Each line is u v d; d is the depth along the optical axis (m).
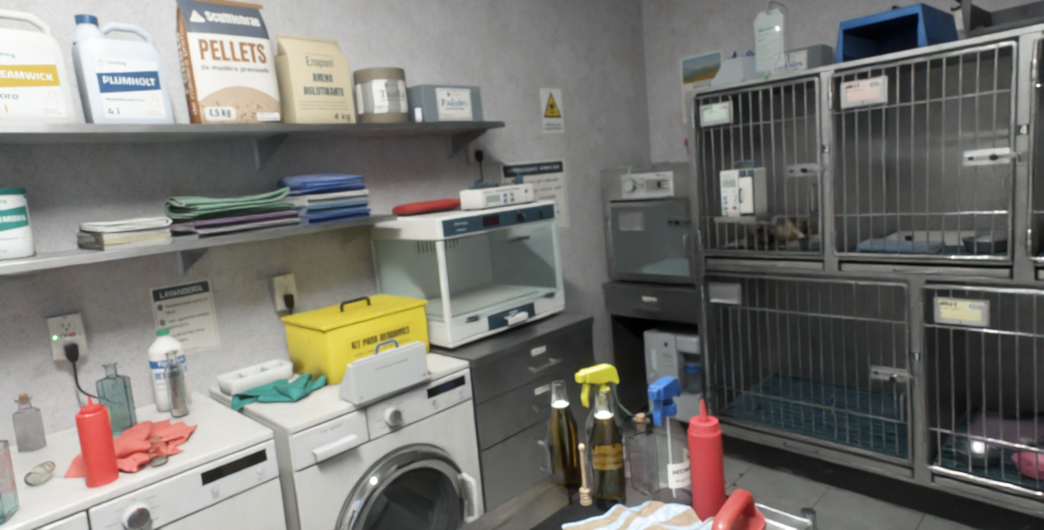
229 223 1.825
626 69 3.591
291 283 2.167
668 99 3.650
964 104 2.686
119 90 1.686
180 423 1.651
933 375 2.423
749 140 3.203
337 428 1.688
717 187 2.981
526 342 2.202
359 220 2.060
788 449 2.721
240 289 2.088
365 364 1.715
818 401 3.004
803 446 2.677
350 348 1.925
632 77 3.634
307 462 1.631
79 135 1.586
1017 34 2.006
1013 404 2.734
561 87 3.199
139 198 1.878
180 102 1.951
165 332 1.803
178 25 1.829
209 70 1.834
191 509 1.457
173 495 1.430
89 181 1.794
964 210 2.739
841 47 2.396
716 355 3.014
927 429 2.340
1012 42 2.001
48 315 1.738
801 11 3.081
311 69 2.053
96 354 1.815
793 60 2.908
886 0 2.835
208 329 2.019
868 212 2.739
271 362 2.044
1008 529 2.279
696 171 2.801
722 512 0.915
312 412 1.682
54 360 1.722
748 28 3.270
